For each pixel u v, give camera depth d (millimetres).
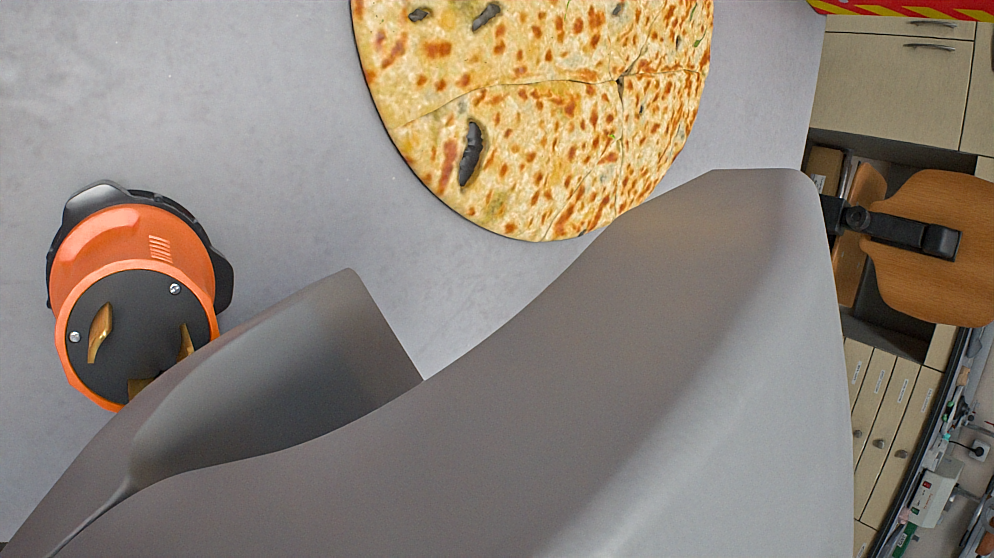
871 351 1689
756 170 78
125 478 57
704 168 405
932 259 1111
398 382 130
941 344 1498
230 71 206
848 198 1370
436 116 256
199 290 156
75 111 175
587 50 293
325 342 108
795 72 457
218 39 199
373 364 122
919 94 1556
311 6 217
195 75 198
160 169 200
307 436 100
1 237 168
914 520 1624
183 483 51
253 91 214
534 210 303
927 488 1605
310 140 234
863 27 1699
